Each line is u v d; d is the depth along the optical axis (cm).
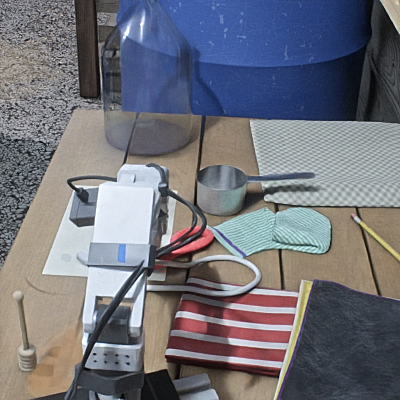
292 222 110.7
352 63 153.7
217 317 91.1
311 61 144.0
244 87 144.8
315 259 103.6
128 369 66.1
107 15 467.9
